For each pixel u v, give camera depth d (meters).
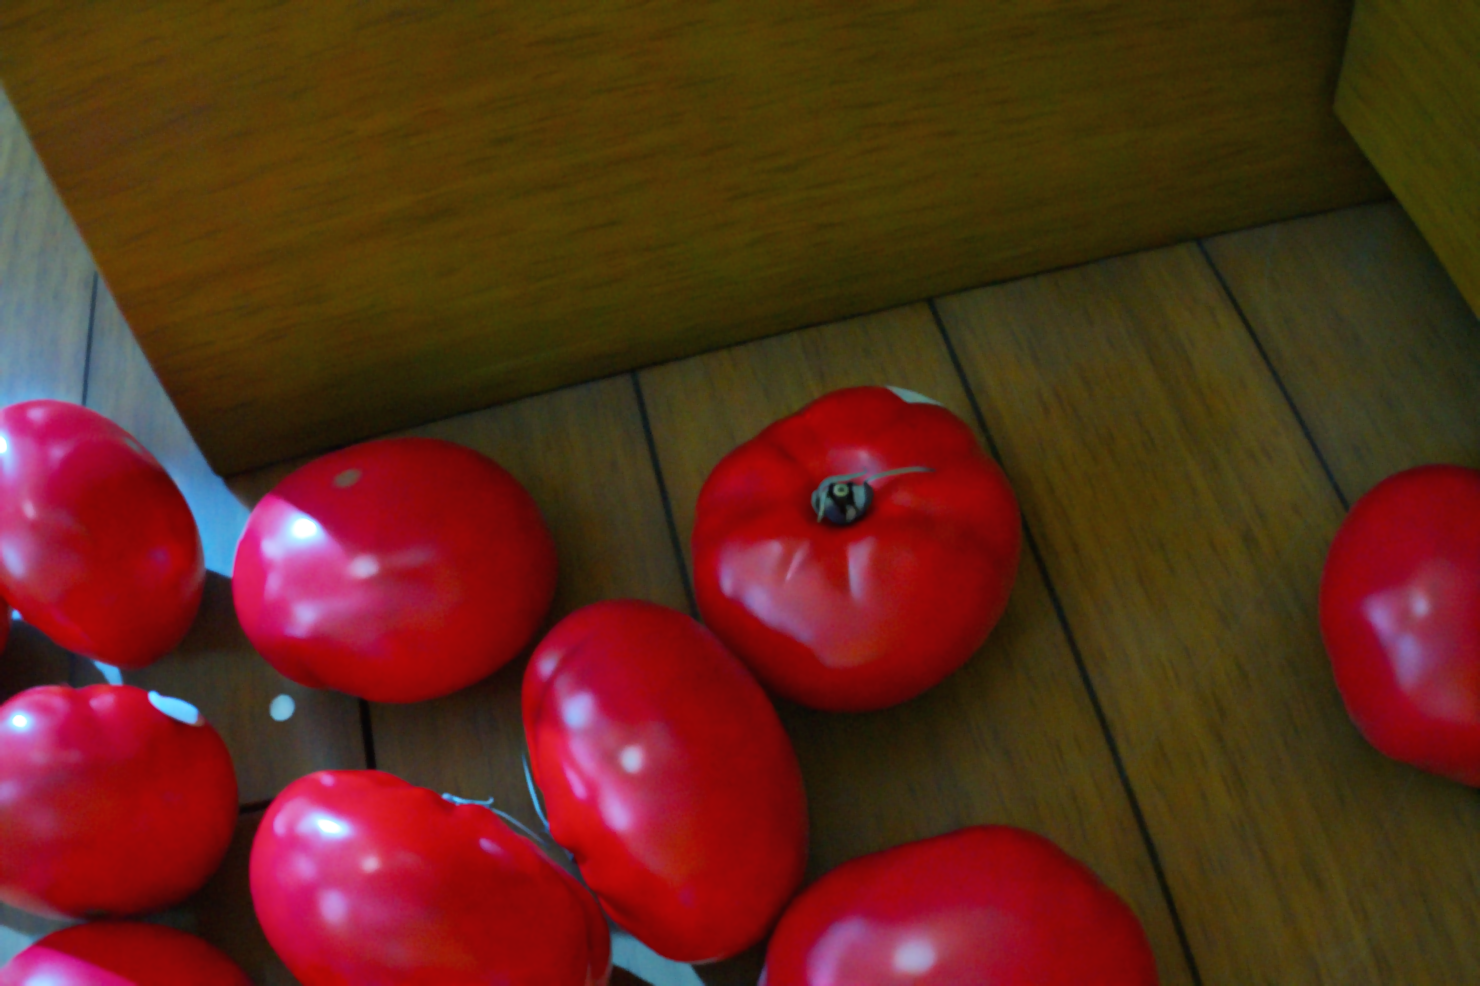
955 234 0.531
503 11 0.409
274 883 0.340
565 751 0.361
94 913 0.390
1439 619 0.381
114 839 0.369
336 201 0.450
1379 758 0.431
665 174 0.476
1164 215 0.548
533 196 0.470
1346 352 0.526
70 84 0.384
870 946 0.346
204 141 0.416
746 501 0.436
